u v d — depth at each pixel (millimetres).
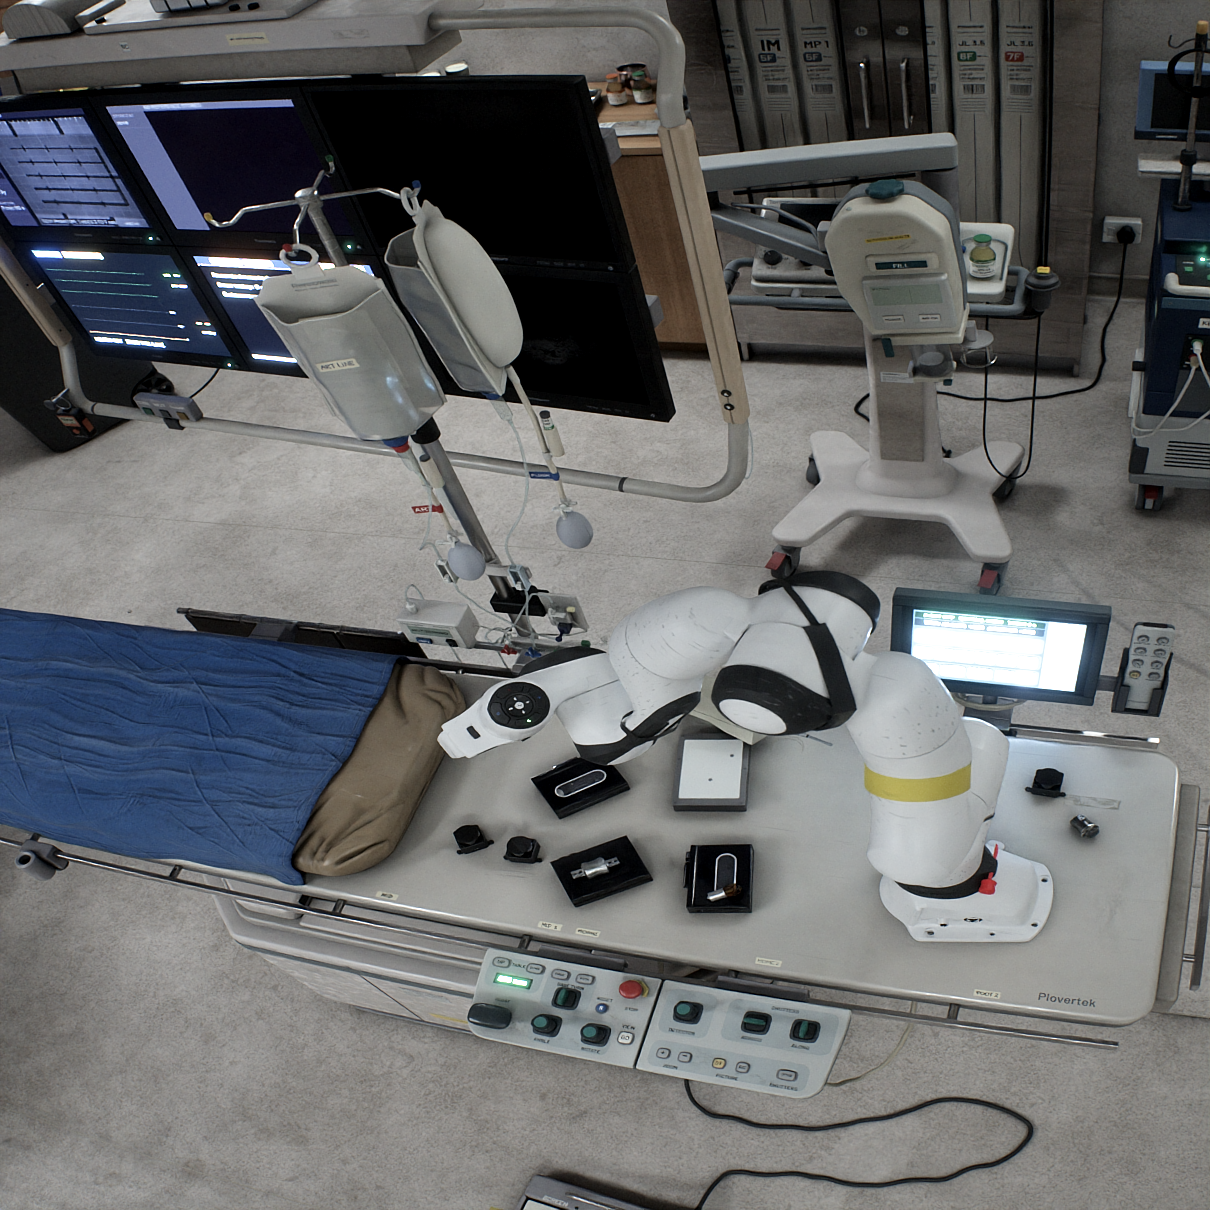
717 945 1689
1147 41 2941
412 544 3487
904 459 2965
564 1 3288
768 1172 2143
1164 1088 2111
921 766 1280
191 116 1868
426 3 1579
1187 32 2883
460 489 1742
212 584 3518
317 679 2057
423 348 2202
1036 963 1584
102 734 2053
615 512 3435
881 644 2962
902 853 1347
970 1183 2059
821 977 1630
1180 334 2558
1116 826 1703
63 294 2479
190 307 2356
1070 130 2773
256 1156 2316
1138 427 2853
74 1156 2363
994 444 3138
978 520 2965
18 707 2130
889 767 1292
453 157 1761
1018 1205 2013
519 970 1704
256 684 2072
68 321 3764
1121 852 1673
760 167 2362
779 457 3479
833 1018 1575
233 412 4099
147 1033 2551
